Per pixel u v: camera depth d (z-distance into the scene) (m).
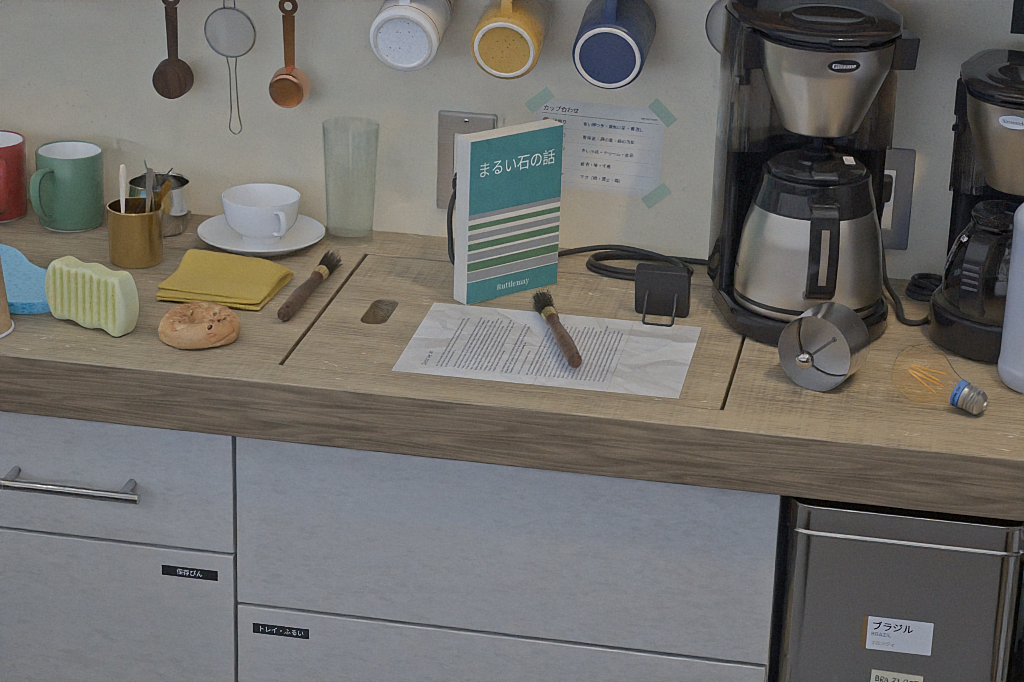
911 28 2.786
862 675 2.542
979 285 2.590
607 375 2.578
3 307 2.625
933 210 2.853
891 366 2.625
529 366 2.595
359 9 2.902
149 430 2.600
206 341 2.598
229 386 2.542
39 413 2.596
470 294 2.757
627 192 2.915
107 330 2.631
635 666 2.587
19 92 3.021
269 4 2.921
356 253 2.910
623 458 2.486
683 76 2.855
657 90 2.867
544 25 2.781
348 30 2.913
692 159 2.887
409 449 2.528
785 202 2.636
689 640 2.564
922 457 2.425
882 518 2.476
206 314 2.647
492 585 2.586
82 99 3.008
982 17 2.766
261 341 2.636
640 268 2.718
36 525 2.667
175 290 2.744
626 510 2.527
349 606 2.627
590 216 2.935
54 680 2.731
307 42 2.928
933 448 2.424
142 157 3.019
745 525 2.508
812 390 2.554
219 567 2.641
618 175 2.910
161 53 2.968
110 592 2.678
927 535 2.473
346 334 2.666
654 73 2.860
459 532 2.572
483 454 2.514
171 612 2.672
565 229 2.947
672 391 2.542
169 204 2.925
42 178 2.932
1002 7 2.758
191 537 2.635
